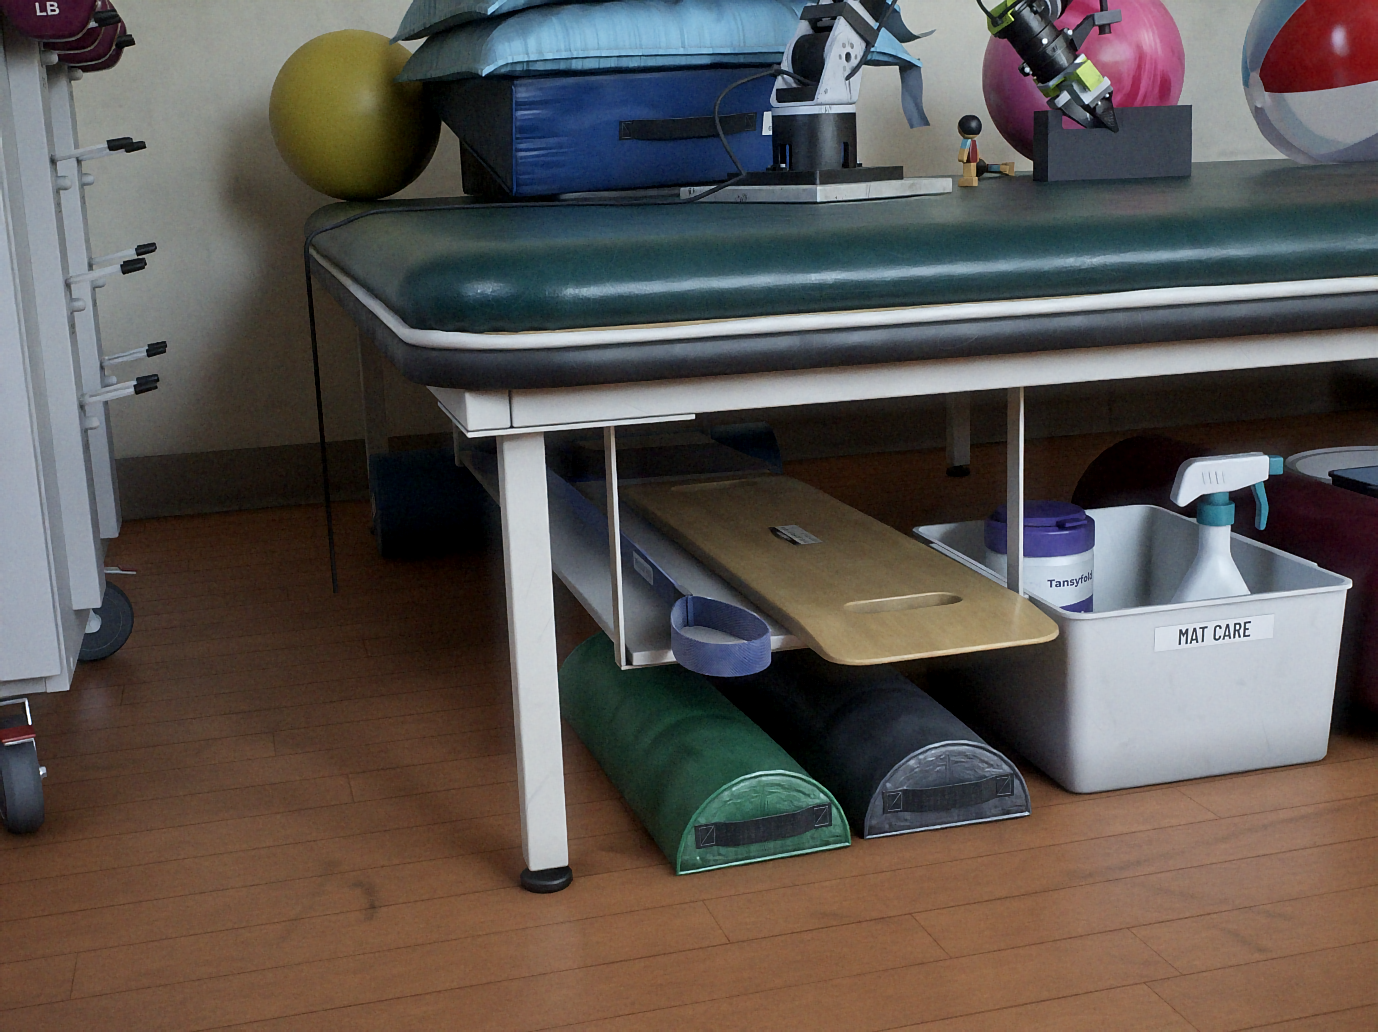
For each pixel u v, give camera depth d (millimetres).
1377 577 1544
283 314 2803
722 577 1589
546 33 1975
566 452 2152
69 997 1194
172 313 2755
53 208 1474
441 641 2028
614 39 2006
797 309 1232
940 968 1187
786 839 1373
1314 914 1246
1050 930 1237
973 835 1409
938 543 1700
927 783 1409
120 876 1394
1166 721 1483
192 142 2712
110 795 1574
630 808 1495
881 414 3121
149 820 1511
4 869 1417
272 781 1594
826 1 1905
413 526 2433
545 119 2039
